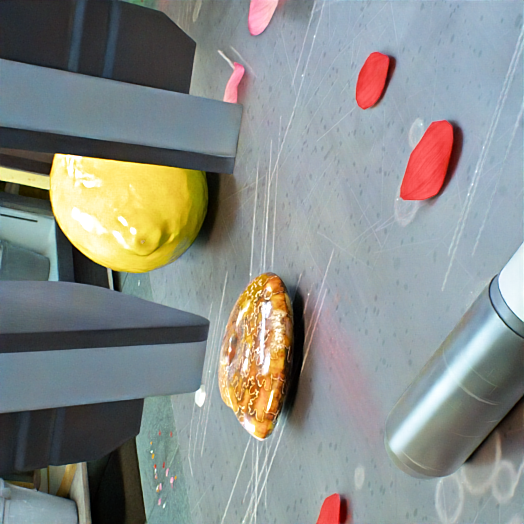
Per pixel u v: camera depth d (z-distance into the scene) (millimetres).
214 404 399
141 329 105
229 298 404
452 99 273
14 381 94
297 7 390
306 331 333
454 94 273
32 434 102
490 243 246
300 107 370
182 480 3279
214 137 107
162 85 107
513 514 221
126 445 3933
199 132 106
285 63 391
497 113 252
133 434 113
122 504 3849
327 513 291
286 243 361
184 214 417
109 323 105
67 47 97
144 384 107
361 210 311
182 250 429
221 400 393
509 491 223
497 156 249
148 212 408
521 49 247
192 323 112
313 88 362
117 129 98
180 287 465
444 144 267
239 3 456
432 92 284
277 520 329
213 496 384
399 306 280
